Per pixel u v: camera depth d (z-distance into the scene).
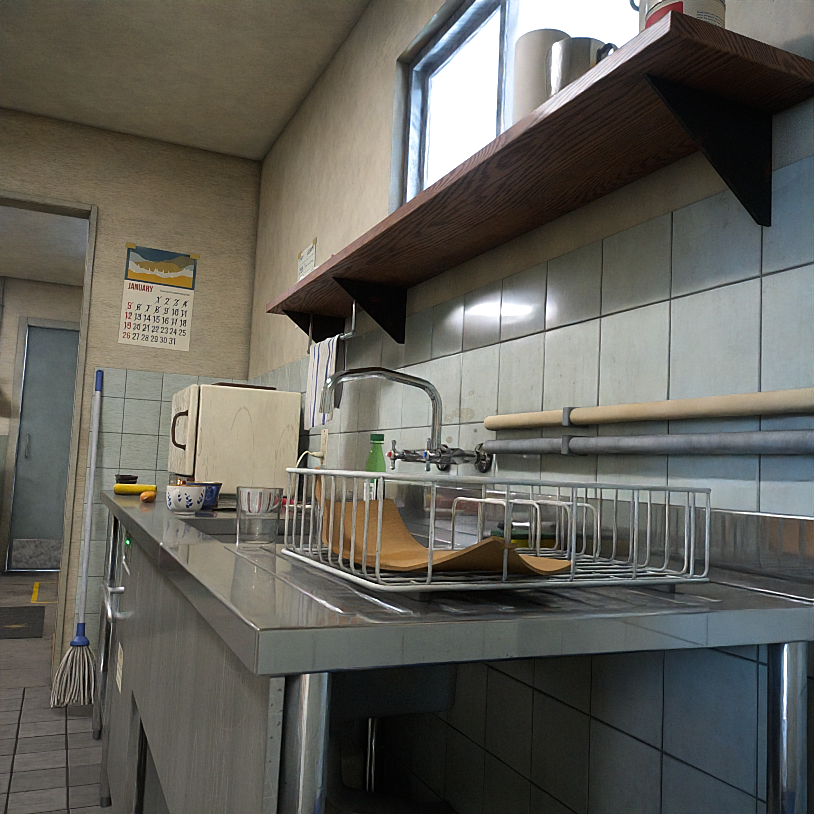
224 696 0.687
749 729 0.902
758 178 0.917
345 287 1.852
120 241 3.389
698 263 1.033
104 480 3.304
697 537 0.966
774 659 0.796
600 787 1.131
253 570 0.855
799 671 0.786
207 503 1.813
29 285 6.412
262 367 3.325
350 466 2.210
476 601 0.718
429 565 0.692
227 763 0.656
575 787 1.183
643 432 1.106
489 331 1.535
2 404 6.281
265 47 2.664
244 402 2.492
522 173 1.157
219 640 0.726
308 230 2.823
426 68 2.118
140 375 3.388
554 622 0.656
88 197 3.346
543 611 0.681
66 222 4.781
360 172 2.340
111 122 3.320
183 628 0.922
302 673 0.566
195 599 0.792
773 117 0.943
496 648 0.631
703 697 0.968
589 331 1.239
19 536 6.304
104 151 3.383
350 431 2.233
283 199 3.211
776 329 0.911
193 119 3.253
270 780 0.551
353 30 2.513
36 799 2.168
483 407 1.534
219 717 0.700
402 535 0.975
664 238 1.097
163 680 1.040
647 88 0.889
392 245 1.559
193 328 3.496
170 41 2.654
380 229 1.483
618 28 1.329
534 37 1.216
